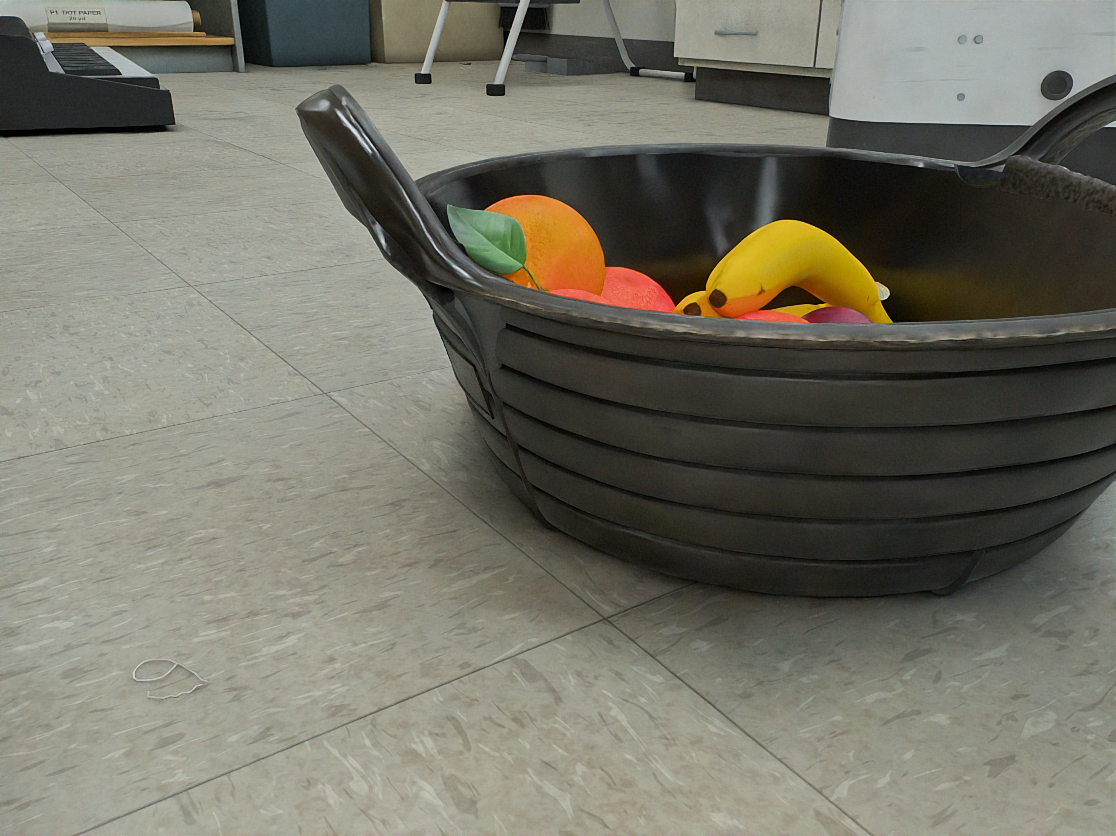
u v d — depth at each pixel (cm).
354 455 55.9
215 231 107.5
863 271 61.8
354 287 87.7
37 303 82.3
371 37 362.5
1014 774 33.5
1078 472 38.5
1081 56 102.6
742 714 36.0
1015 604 42.7
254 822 31.3
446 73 318.5
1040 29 102.6
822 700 36.8
